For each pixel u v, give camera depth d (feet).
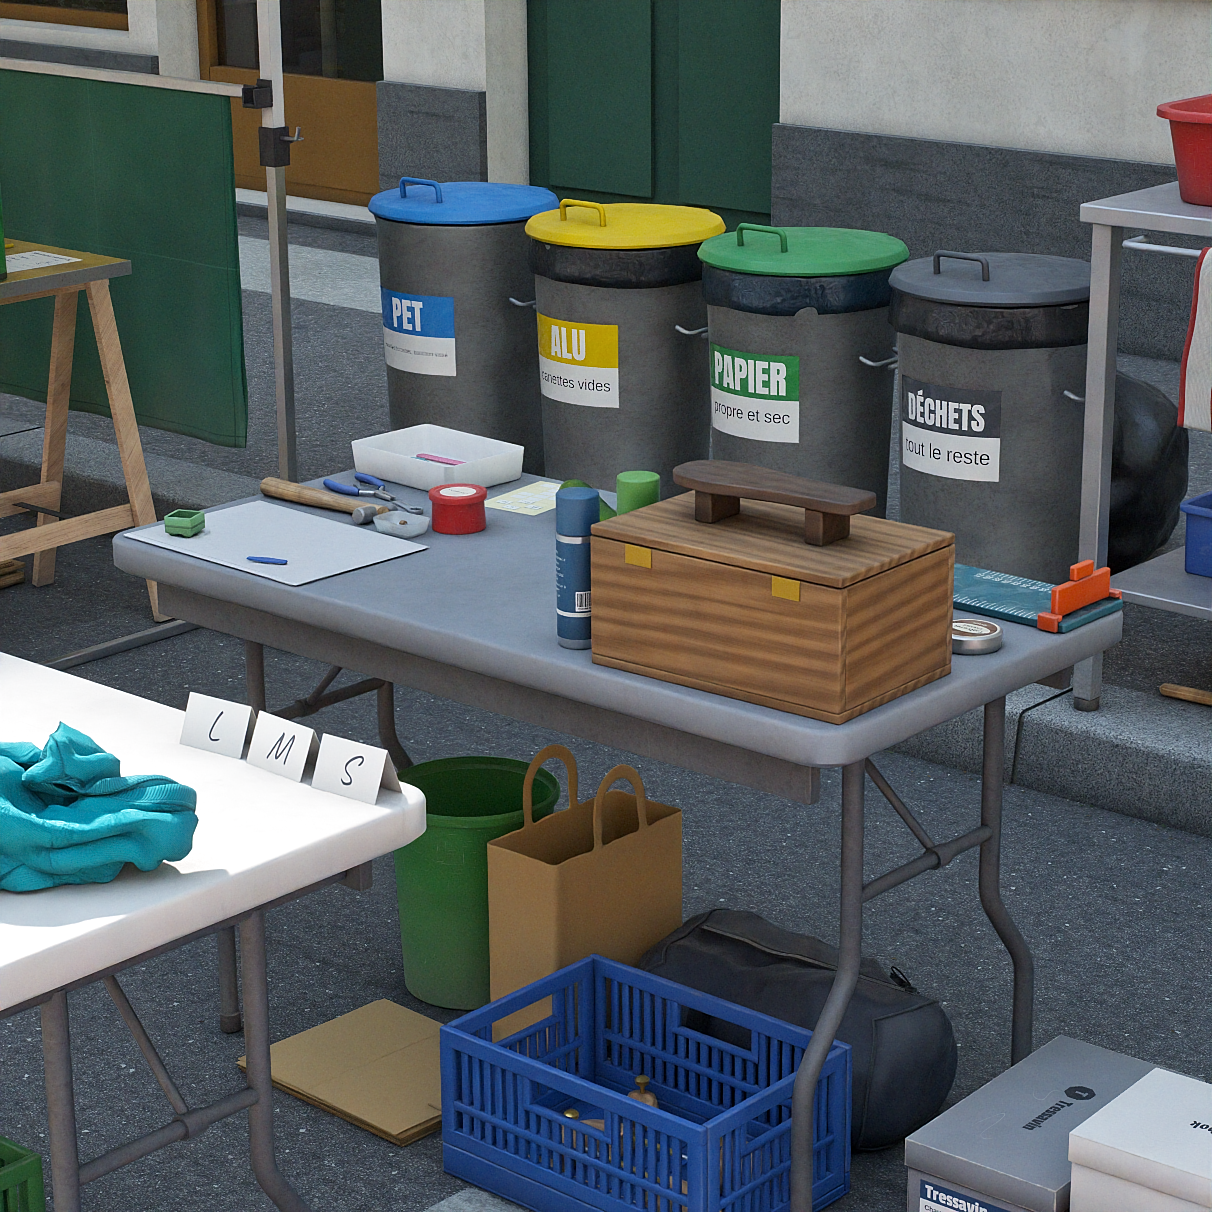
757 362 16.885
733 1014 11.769
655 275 17.579
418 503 12.799
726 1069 11.883
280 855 8.876
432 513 12.362
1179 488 18.141
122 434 18.757
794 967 12.161
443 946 13.165
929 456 16.223
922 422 16.203
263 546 12.118
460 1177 11.733
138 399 19.321
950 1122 10.438
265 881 8.832
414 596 11.453
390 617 11.222
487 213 18.397
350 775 9.338
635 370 17.785
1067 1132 10.360
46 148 19.345
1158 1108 9.970
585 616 10.748
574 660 10.665
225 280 18.437
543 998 12.598
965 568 11.628
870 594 9.961
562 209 17.828
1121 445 17.807
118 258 18.136
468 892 13.044
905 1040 11.748
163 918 8.537
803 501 10.149
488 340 18.699
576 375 17.884
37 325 19.885
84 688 10.403
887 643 10.106
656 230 17.591
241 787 9.431
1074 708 15.964
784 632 10.011
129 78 18.588
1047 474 16.120
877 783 11.156
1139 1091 10.093
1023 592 11.307
